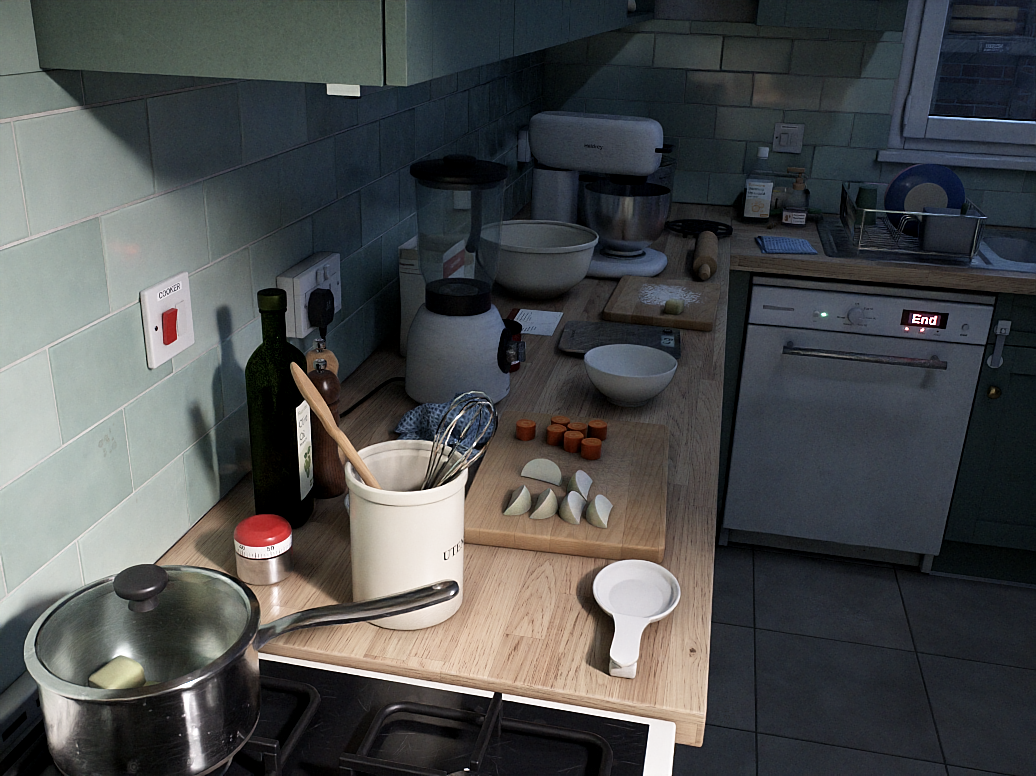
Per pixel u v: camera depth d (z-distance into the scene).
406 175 1.848
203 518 1.215
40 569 0.920
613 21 2.015
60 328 0.907
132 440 1.044
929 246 2.523
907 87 2.907
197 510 1.198
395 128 1.760
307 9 0.778
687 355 1.815
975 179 2.914
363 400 1.561
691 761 2.122
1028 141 2.871
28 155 0.841
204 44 0.806
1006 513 2.672
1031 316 2.476
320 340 1.294
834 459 2.694
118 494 1.029
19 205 0.837
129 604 0.786
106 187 0.953
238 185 1.212
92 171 0.929
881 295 2.529
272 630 0.830
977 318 2.477
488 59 1.033
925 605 2.696
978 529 2.696
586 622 1.041
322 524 1.211
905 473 2.666
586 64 3.030
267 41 0.794
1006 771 2.123
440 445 1.056
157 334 1.051
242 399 1.285
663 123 3.043
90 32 0.823
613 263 2.268
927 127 2.915
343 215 1.561
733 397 2.707
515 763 0.861
